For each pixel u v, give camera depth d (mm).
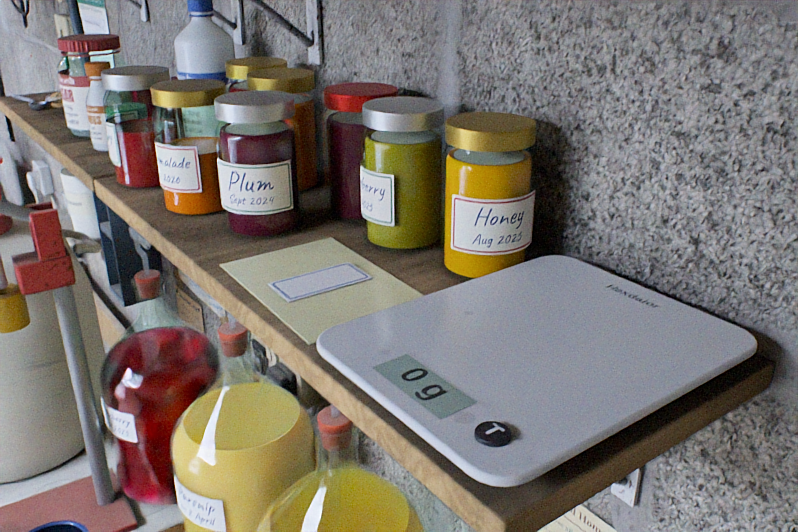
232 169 606
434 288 545
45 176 2173
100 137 883
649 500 569
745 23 421
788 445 464
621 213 524
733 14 425
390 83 709
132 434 1017
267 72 726
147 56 1250
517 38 563
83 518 1038
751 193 443
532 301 486
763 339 459
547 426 362
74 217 1501
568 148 550
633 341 438
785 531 480
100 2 1376
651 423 394
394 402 381
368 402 412
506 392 389
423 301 486
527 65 562
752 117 431
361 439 947
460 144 518
